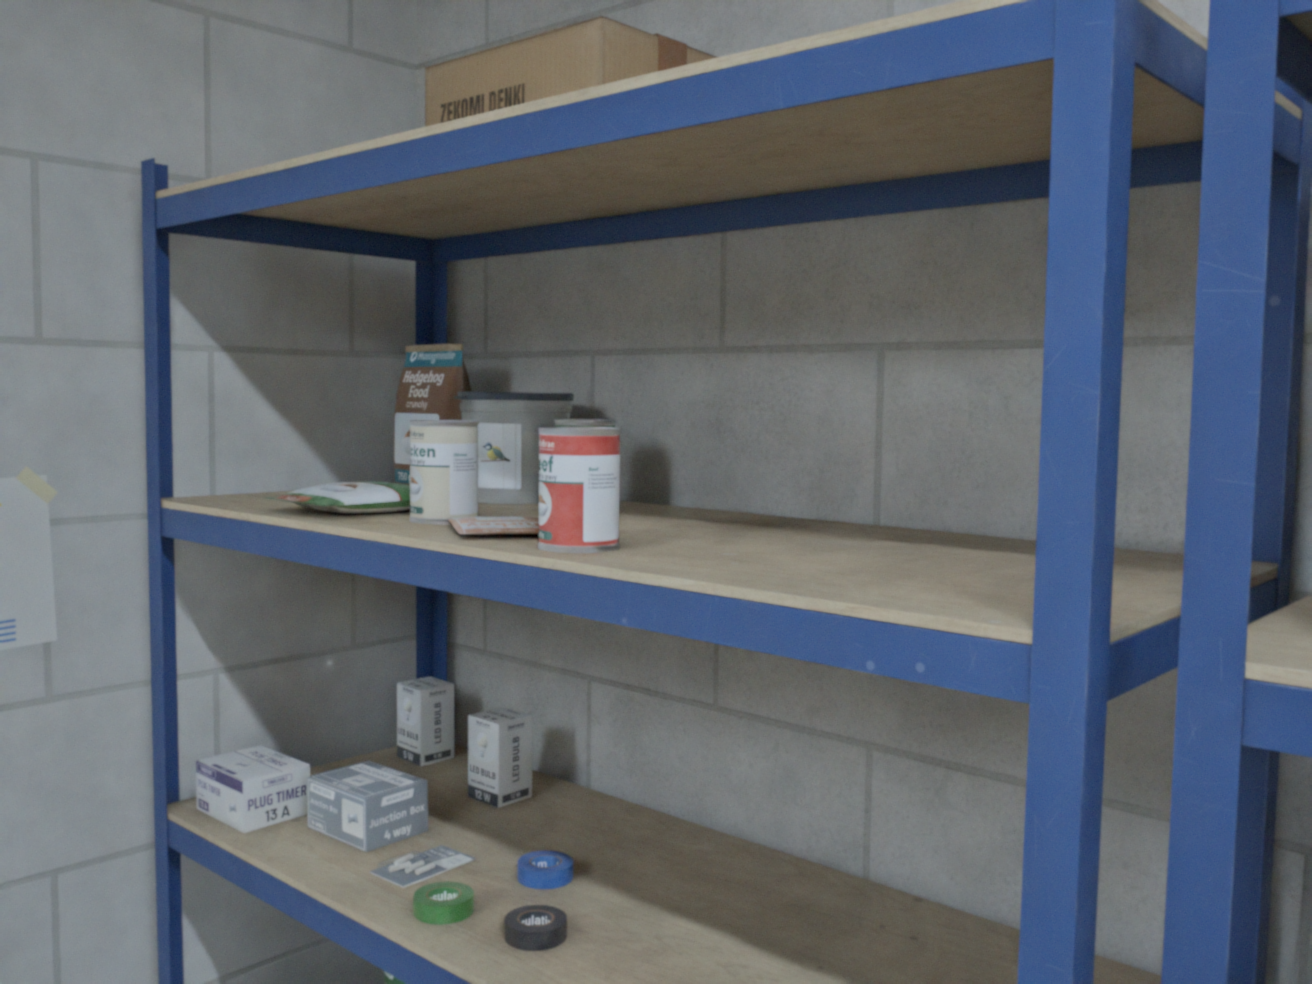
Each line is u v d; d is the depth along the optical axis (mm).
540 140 962
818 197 1303
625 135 898
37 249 1424
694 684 1495
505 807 1521
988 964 1112
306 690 1743
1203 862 635
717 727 1473
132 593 1538
